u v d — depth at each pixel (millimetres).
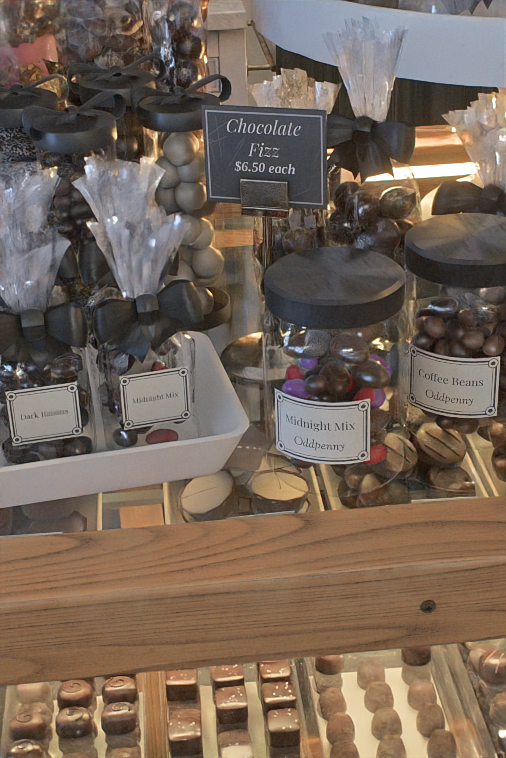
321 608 583
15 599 566
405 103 2647
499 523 603
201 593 572
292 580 574
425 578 580
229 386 670
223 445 629
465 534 596
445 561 579
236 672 1159
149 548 595
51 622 571
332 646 594
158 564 584
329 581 576
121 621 575
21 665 581
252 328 2393
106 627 576
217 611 578
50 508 1006
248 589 574
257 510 1008
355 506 1051
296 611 582
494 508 614
